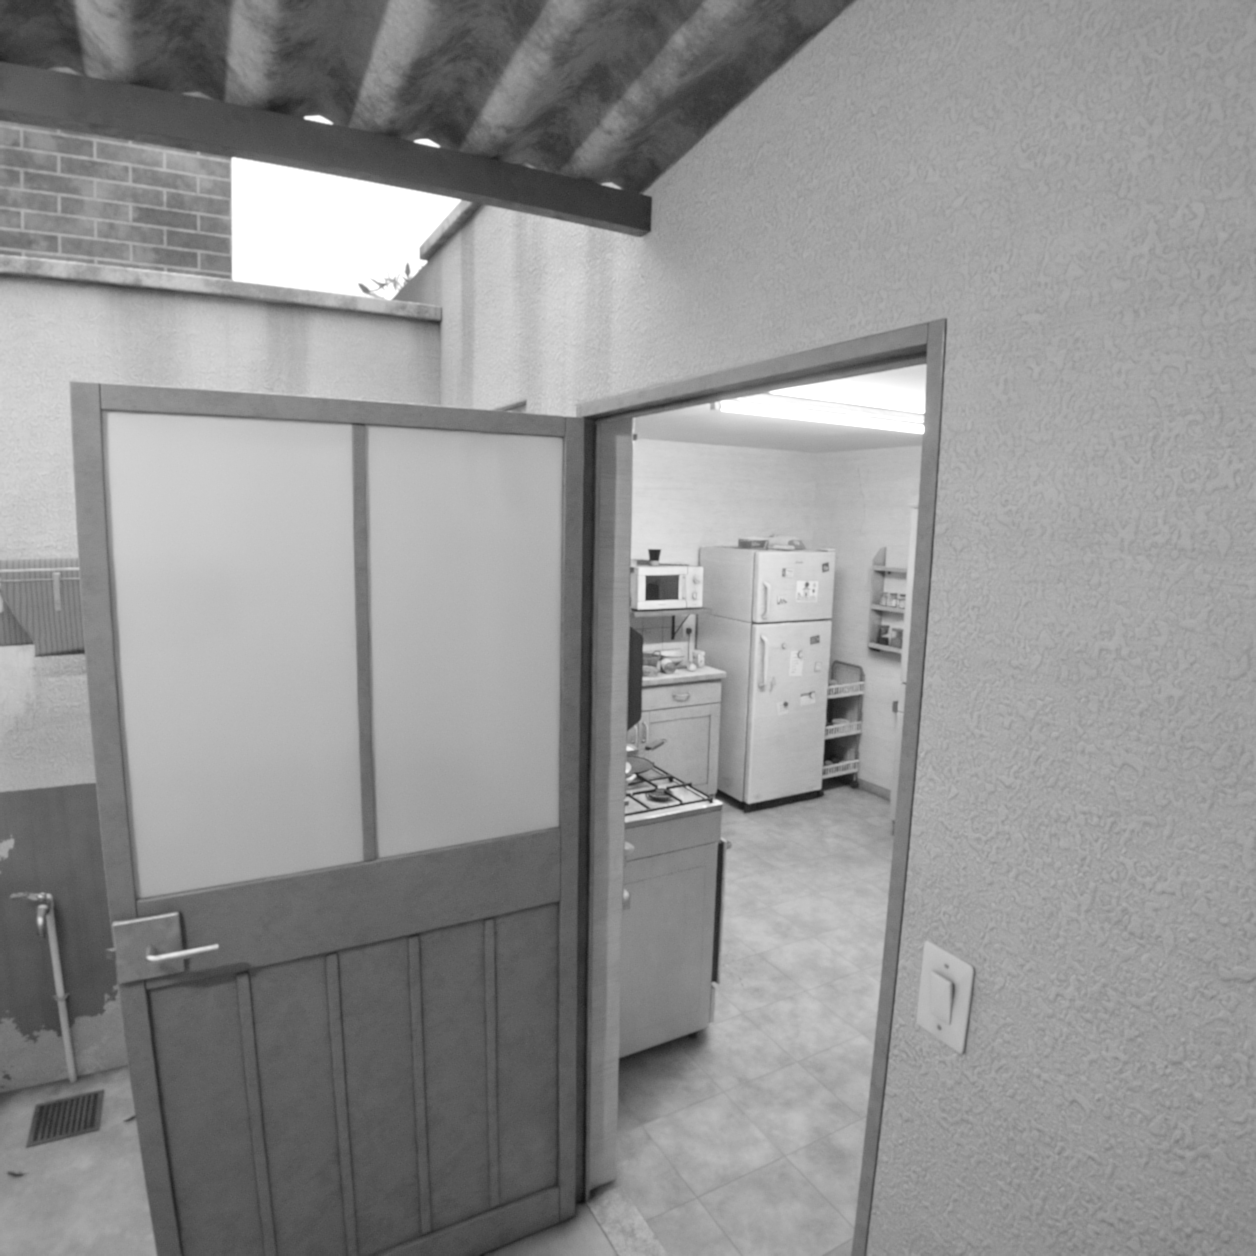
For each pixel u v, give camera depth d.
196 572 1.385
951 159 0.865
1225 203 0.627
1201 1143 0.674
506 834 1.753
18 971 2.276
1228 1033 0.655
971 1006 0.899
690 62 1.065
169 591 1.368
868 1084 2.498
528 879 1.779
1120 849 0.740
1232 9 0.605
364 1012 1.642
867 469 5.168
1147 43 0.669
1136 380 0.706
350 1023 1.630
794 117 1.085
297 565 1.467
